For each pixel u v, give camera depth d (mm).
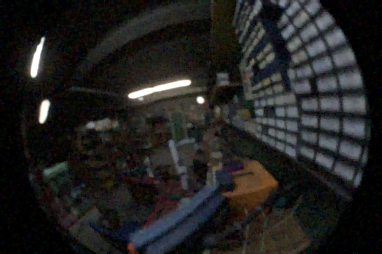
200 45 1539
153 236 112
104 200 1426
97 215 584
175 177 1414
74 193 458
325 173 85
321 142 114
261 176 354
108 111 5477
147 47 1325
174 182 1340
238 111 897
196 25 1007
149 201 1599
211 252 198
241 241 222
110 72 1672
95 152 1741
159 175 1313
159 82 2889
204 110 6208
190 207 198
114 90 2833
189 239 127
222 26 505
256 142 499
